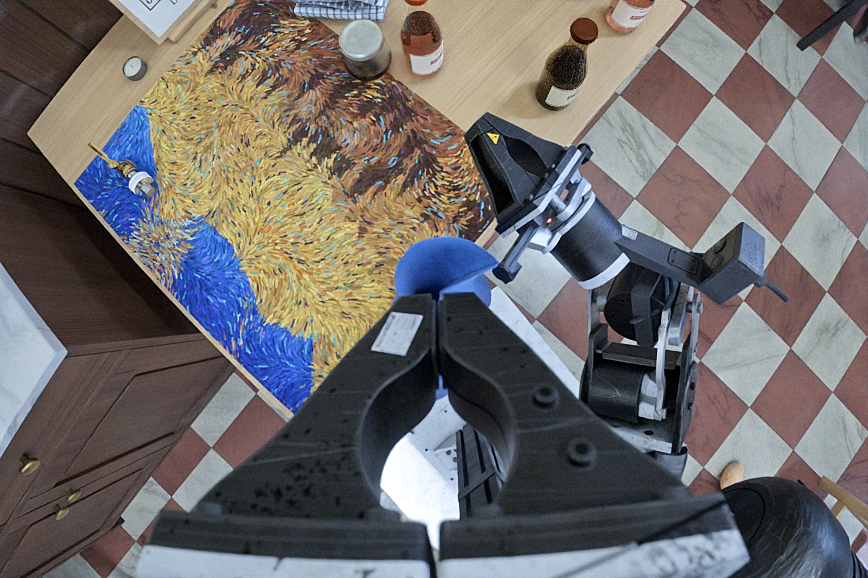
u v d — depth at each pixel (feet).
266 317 2.028
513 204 1.006
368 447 0.291
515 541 0.184
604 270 1.059
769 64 4.598
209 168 2.084
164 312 2.733
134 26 2.161
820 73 4.577
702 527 0.178
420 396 0.345
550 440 0.259
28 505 2.252
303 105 2.093
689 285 0.995
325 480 0.245
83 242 2.567
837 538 0.524
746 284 0.879
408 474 2.884
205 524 0.194
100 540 4.410
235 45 2.127
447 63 2.092
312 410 0.289
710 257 0.980
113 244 2.904
